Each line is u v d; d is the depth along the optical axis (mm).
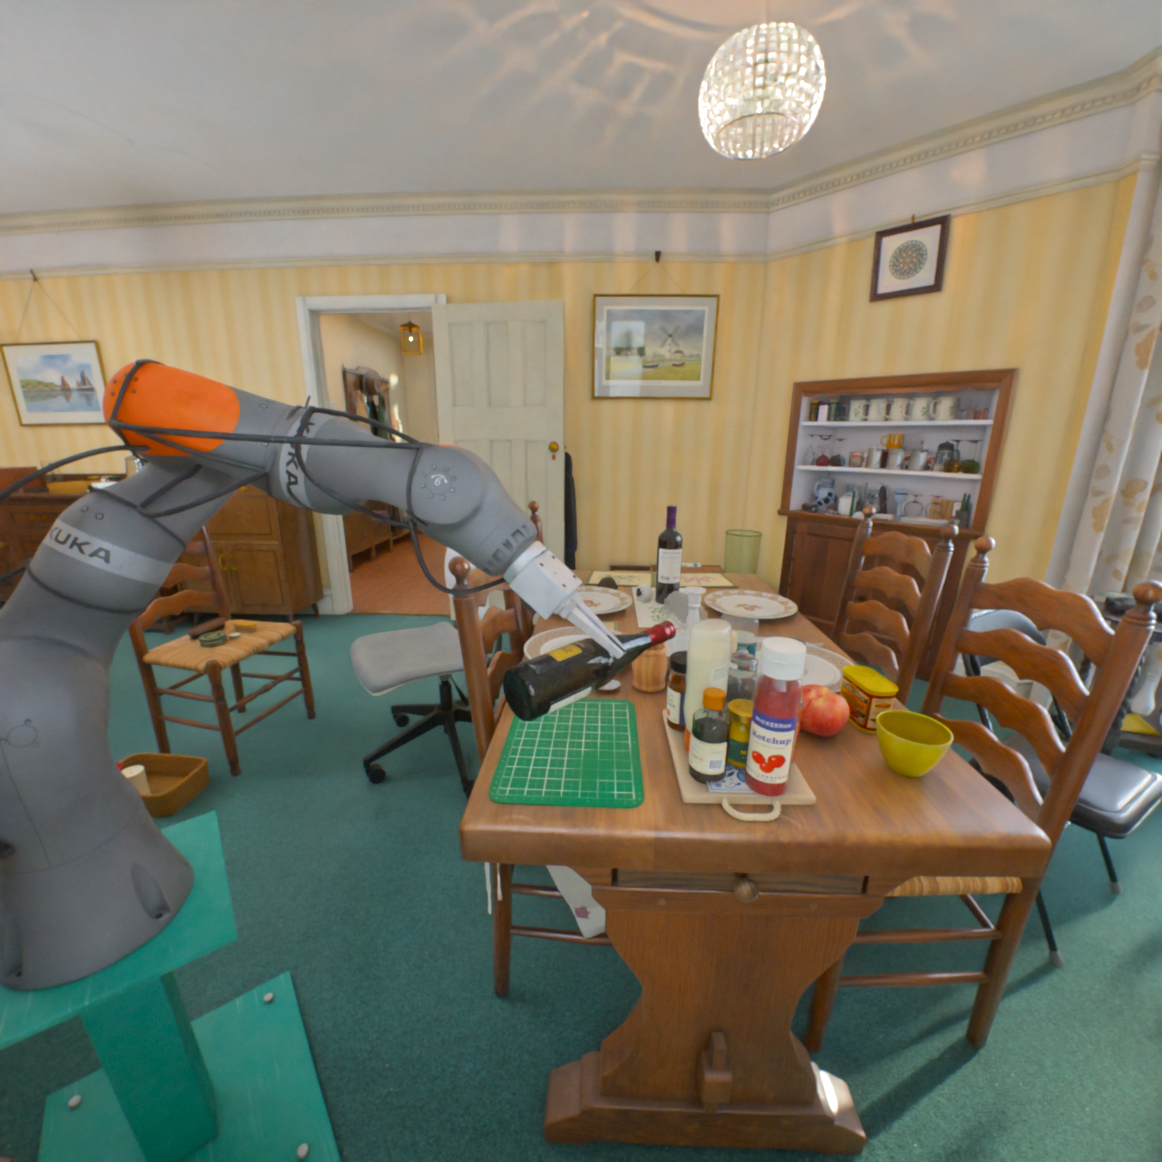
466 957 1234
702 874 708
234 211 2979
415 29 1688
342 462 634
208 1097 876
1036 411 2207
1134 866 1487
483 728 942
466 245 3013
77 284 3154
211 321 3188
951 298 2356
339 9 1595
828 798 702
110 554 622
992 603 1096
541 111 2144
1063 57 1717
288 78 1916
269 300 3141
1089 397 2033
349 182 2747
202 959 1206
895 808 681
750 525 3364
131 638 1819
